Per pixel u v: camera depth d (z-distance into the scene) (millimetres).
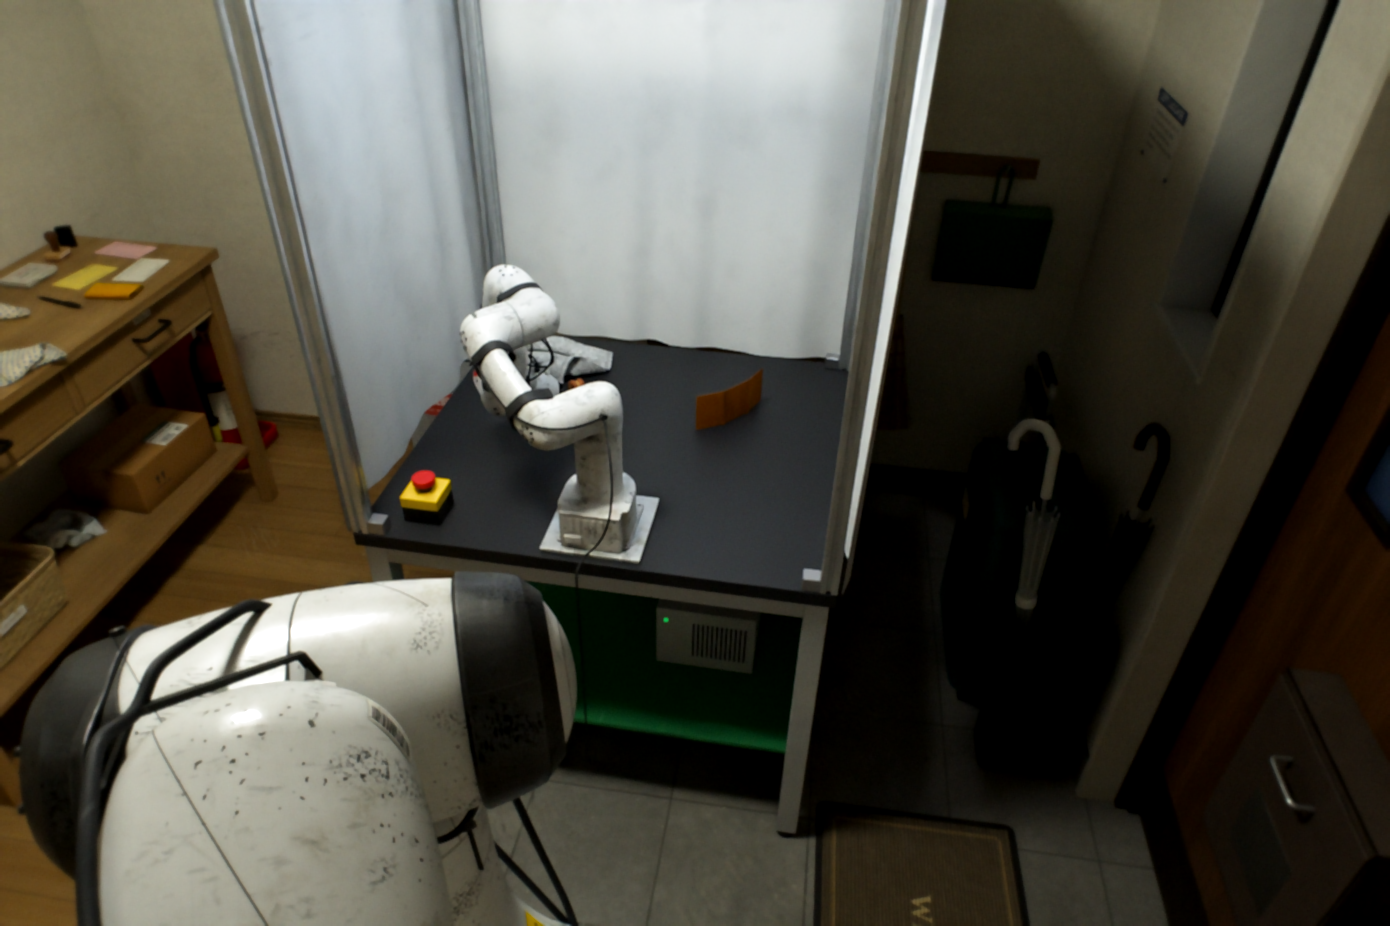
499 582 410
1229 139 1699
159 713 345
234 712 287
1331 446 1445
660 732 1907
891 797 2058
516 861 1916
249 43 1181
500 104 1980
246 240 2788
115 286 2198
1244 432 1505
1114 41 2148
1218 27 1758
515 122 2002
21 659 2059
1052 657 1901
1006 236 2373
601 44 1878
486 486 1767
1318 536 1455
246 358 3039
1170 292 1876
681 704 1962
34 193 2369
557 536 1631
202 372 2839
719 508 1729
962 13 2162
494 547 1627
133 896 255
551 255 2161
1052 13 2134
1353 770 1224
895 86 1084
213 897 252
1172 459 1760
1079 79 2204
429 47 1770
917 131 1192
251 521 2771
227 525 2754
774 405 2023
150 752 283
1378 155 1245
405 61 1664
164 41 2480
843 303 2112
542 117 1984
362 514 1621
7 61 2253
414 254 1807
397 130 1676
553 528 1656
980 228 2370
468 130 1992
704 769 2106
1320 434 1458
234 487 2902
